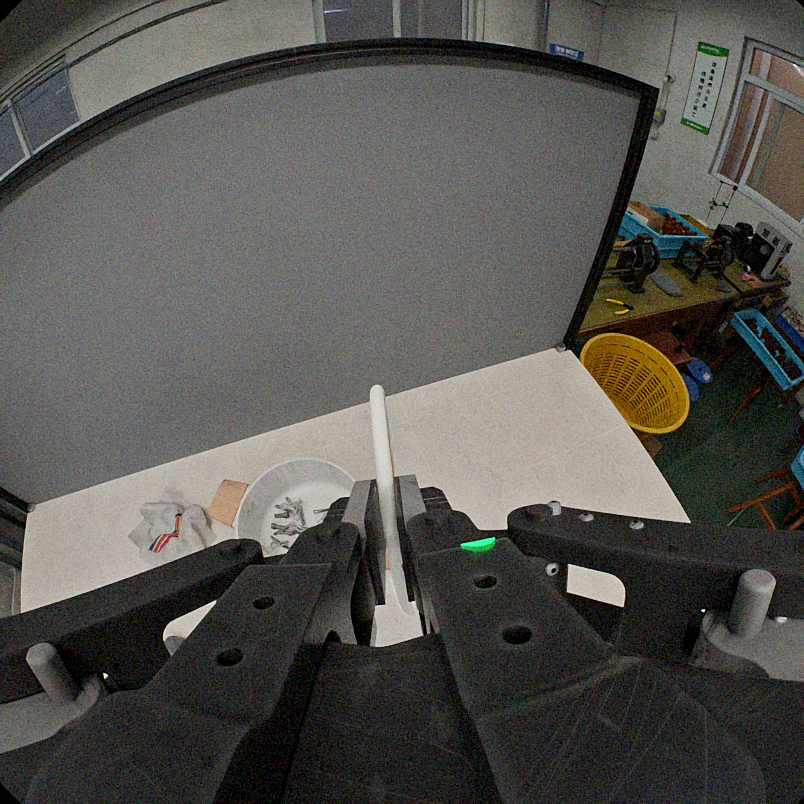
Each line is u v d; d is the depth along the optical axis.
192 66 1.576
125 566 0.483
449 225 0.445
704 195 2.071
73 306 0.308
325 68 0.238
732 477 1.446
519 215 0.463
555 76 0.291
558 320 0.705
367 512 0.074
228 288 0.402
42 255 0.239
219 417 0.580
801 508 1.057
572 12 1.787
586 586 0.472
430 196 0.401
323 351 0.553
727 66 1.103
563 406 0.685
